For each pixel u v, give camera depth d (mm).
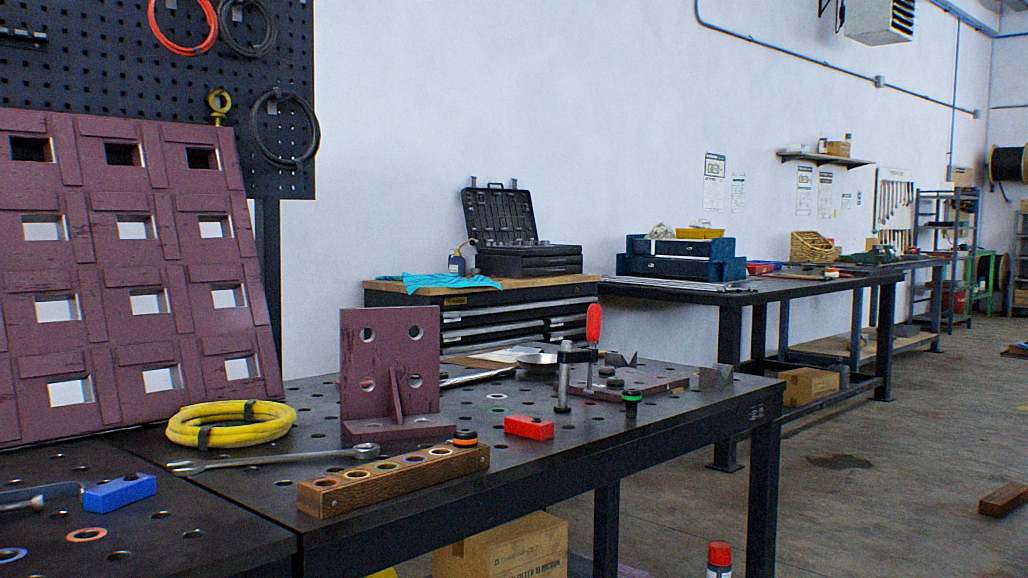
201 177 1874
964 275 11160
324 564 1180
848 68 7843
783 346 6920
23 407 1509
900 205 9052
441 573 2338
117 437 1599
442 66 4167
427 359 1732
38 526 1154
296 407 1858
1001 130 11280
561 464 1559
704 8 5916
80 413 1573
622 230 5389
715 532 3430
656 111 5572
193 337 1767
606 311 5327
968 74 10627
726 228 6377
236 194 1926
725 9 6128
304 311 3685
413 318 1712
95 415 1591
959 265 10957
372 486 1253
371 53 3846
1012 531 3485
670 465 4327
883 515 3650
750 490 2255
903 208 9128
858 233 8325
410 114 4041
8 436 1477
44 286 1581
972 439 4911
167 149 1834
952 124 10138
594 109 5084
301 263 3656
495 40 4425
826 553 3233
